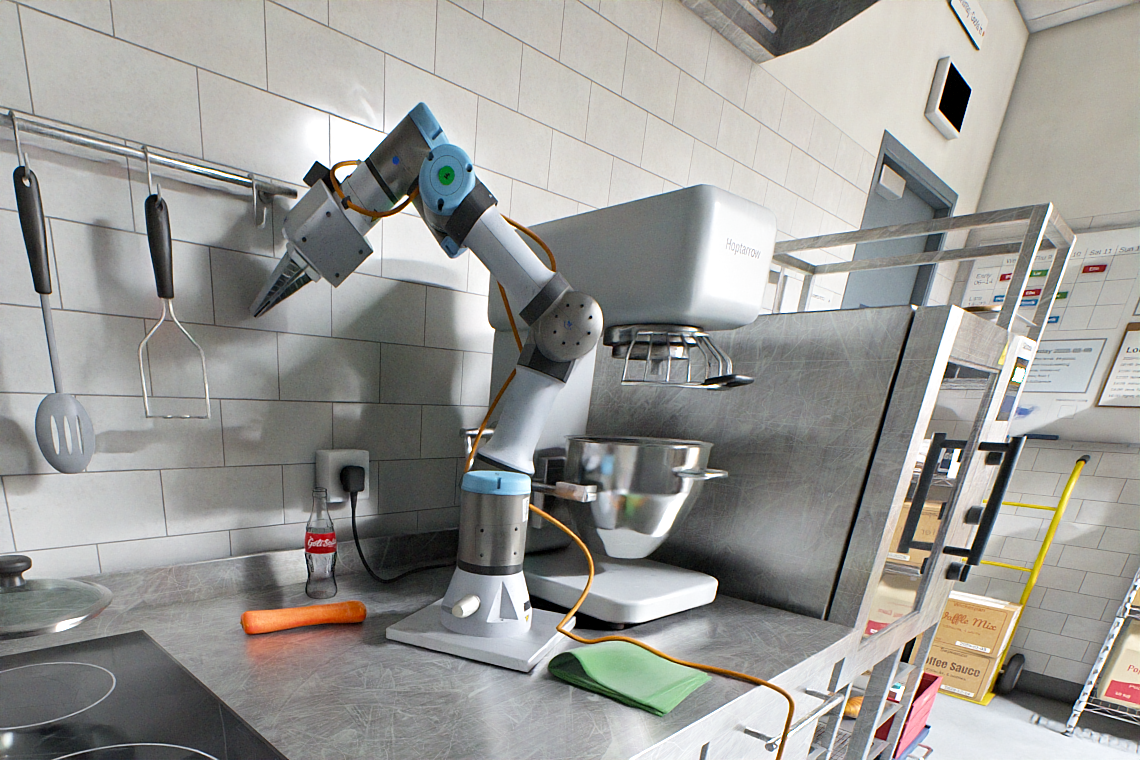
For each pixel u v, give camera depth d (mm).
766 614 1031
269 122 879
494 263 746
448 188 698
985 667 2809
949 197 2555
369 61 941
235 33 822
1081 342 2635
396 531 1242
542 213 1239
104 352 835
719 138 1518
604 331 937
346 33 909
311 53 887
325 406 1064
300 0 859
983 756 2410
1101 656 2468
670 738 638
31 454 817
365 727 633
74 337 809
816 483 1009
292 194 889
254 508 1037
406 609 988
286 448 1041
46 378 803
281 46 861
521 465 895
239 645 824
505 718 662
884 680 1520
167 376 893
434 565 1225
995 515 1187
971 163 2609
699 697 727
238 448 990
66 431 834
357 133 962
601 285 869
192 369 911
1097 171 2522
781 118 1656
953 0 2055
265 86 863
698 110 1440
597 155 1285
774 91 1602
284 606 980
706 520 1157
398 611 977
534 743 615
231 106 844
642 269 818
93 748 571
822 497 1006
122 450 884
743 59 1487
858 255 2181
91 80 744
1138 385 2536
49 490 842
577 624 950
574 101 1207
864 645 1101
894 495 935
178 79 798
